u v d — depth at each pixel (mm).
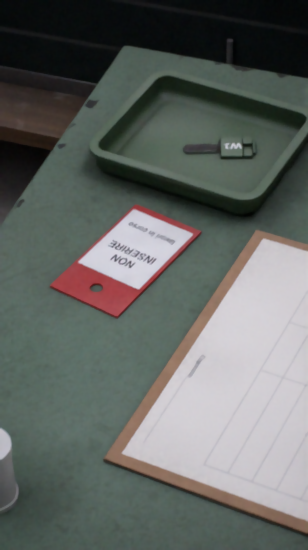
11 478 777
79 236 960
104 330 892
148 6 2037
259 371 857
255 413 831
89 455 816
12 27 2158
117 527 777
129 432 824
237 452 810
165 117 1052
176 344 881
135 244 949
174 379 854
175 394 845
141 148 1025
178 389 848
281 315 892
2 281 929
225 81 1091
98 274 929
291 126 1033
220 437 818
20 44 2176
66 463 812
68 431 830
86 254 943
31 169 2395
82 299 911
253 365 860
